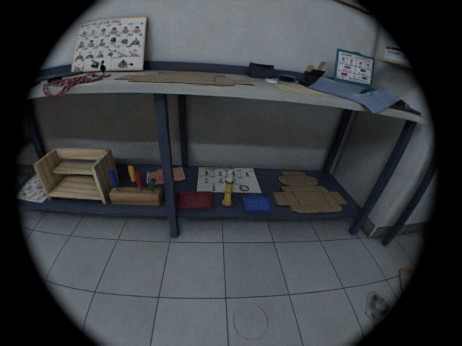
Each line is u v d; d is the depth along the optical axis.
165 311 0.725
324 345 0.634
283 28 1.000
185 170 1.353
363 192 1.210
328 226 1.205
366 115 1.188
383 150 1.051
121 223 1.096
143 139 1.318
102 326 0.631
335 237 1.128
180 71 1.014
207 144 1.367
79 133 1.256
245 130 1.326
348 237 1.131
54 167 0.990
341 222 1.243
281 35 1.020
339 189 1.297
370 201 1.008
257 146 1.399
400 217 0.971
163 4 0.902
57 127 1.215
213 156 1.423
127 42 0.921
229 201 1.066
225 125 1.299
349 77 1.013
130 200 0.998
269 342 0.654
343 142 1.418
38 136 1.186
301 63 1.107
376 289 0.832
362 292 0.825
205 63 1.070
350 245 1.077
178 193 1.097
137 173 0.939
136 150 1.360
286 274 0.910
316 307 0.773
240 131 1.328
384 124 1.039
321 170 1.550
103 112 1.194
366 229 1.154
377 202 1.085
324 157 1.483
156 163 1.428
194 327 0.686
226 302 0.782
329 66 1.119
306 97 0.639
